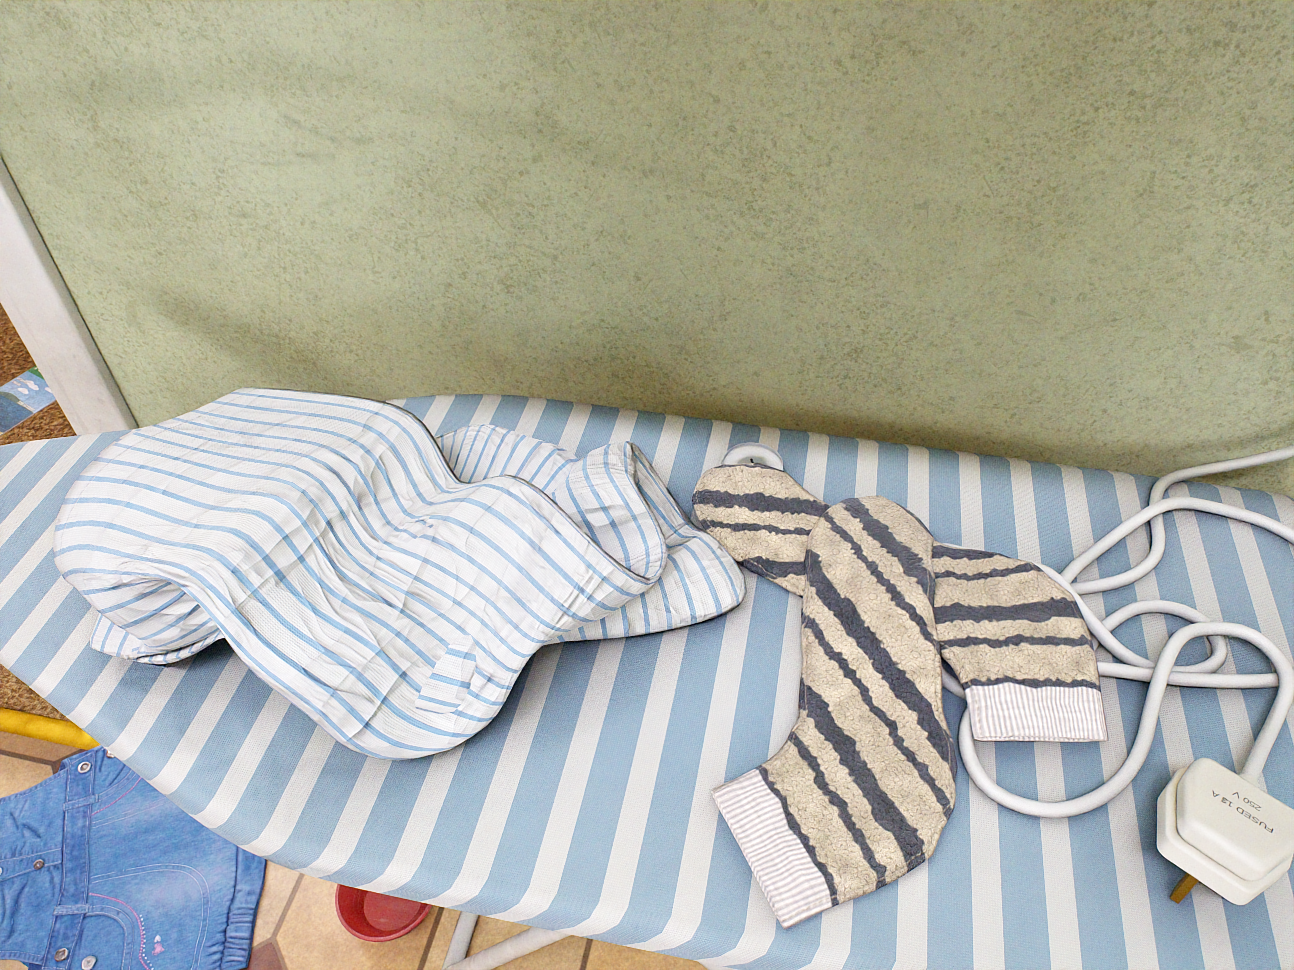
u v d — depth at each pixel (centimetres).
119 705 45.2
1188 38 42.0
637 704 45.0
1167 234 48.6
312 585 40.4
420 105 52.1
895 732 42.8
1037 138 46.6
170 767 42.9
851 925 37.7
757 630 48.0
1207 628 46.0
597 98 49.8
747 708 44.8
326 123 54.0
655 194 53.1
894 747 42.3
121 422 75.0
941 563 48.5
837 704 43.9
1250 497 54.2
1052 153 47.0
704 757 43.0
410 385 67.5
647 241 55.3
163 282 65.3
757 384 61.1
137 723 44.5
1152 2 41.3
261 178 57.6
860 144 48.7
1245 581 49.8
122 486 43.0
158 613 41.2
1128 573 49.5
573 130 51.3
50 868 125.4
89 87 55.4
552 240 56.6
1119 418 57.3
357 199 57.3
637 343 60.8
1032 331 54.3
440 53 49.7
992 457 56.9
